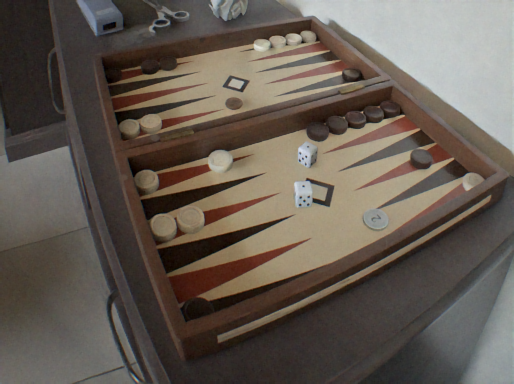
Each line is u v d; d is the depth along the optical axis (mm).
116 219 373
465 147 496
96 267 946
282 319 318
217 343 286
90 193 398
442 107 605
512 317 546
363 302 348
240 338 298
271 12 811
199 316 299
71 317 802
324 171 468
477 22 539
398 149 515
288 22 711
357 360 302
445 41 584
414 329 335
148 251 320
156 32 691
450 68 584
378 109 567
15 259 866
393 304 349
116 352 774
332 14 764
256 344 302
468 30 552
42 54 1155
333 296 344
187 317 295
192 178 430
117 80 546
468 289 377
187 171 437
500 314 563
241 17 778
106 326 820
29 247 914
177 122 500
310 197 417
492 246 411
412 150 505
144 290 319
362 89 570
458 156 507
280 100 568
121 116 490
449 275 378
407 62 644
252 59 645
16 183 1079
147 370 640
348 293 354
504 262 494
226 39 656
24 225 966
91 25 667
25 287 813
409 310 345
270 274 351
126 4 769
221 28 732
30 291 811
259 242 378
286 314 318
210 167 444
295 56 669
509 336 552
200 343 277
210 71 603
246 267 353
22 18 1074
